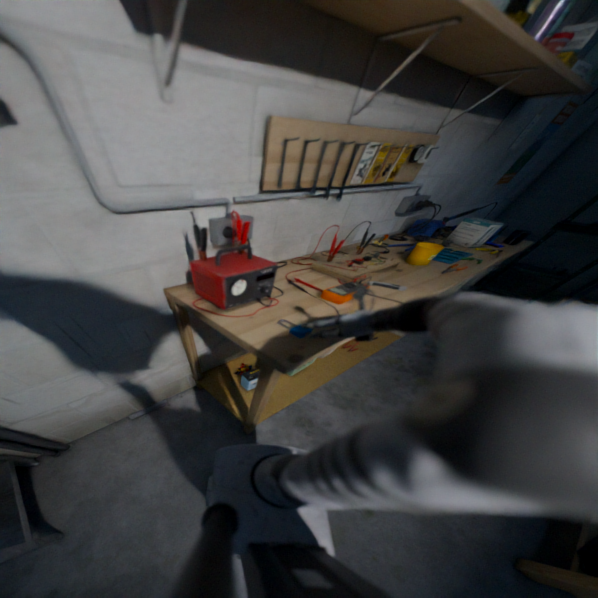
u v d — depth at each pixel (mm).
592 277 2107
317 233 958
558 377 96
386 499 173
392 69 599
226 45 408
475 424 102
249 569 425
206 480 1063
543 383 96
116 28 337
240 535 471
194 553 205
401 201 1103
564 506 90
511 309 155
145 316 799
